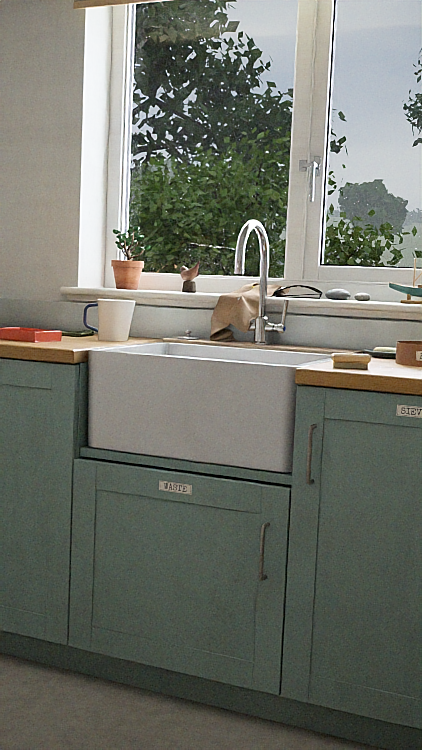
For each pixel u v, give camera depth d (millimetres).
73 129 3063
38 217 3147
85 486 2409
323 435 2134
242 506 2228
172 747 2167
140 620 2376
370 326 2668
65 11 3042
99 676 2525
